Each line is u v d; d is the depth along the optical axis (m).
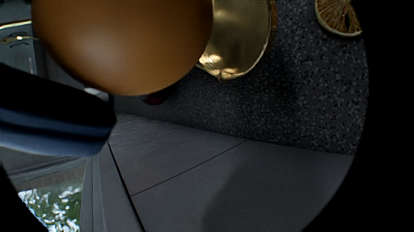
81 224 0.336
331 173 0.096
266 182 0.113
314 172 0.106
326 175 0.097
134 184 0.155
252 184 0.116
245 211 0.092
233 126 0.223
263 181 0.116
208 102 0.262
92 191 0.494
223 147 0.197
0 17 1.077
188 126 0.337
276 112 0.164
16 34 1.139
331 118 0.119
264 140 0.182
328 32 0.111
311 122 0.134
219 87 0.233
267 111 0.173
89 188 0.516
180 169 0.168
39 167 0.800
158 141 0.282
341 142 0.113
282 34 0.144
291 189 0.098
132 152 0.254
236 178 0.129
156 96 0.331
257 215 0.086
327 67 0.117
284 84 0.152
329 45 0.112
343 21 0.098
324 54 0.117
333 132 0.119
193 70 0.282
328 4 0.104
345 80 0.106
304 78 0.134
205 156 0.184
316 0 0.110
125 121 0.636
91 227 0.324
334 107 0.116
